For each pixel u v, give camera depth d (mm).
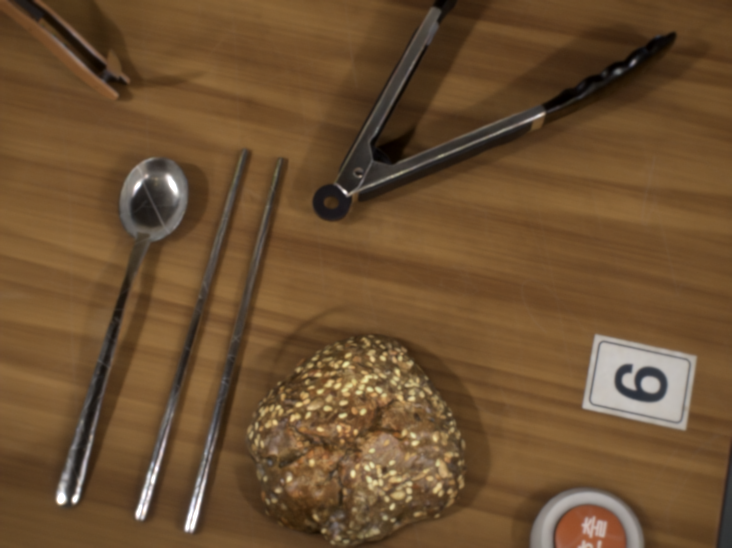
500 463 978
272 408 954
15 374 982
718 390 999
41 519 955
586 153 1047
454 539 962
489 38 1070
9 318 994
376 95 1053
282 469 944
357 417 938
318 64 1059
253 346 995
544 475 977
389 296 1009
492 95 1057
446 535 963
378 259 1017
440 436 954
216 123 1042
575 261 1022
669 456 984
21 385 980
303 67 1057
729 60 1073
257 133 1041
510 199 1034
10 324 992
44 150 1030
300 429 939
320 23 1068
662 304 1016
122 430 974
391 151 1041
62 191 1022
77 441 963
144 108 1043
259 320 1000
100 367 975
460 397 990
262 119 1044
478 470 976
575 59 1068
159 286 1005
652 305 1015
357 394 945
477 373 996
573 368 1000
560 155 1045
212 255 1008
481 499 971
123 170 1028
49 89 1044
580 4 1082
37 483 961
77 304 998
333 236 1020
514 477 976
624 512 957
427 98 1054
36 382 981
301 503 944
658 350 1005
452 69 1062
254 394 985
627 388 997
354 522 942
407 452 944
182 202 1014
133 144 1034
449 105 1053
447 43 1068
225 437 976
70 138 1034
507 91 1058
